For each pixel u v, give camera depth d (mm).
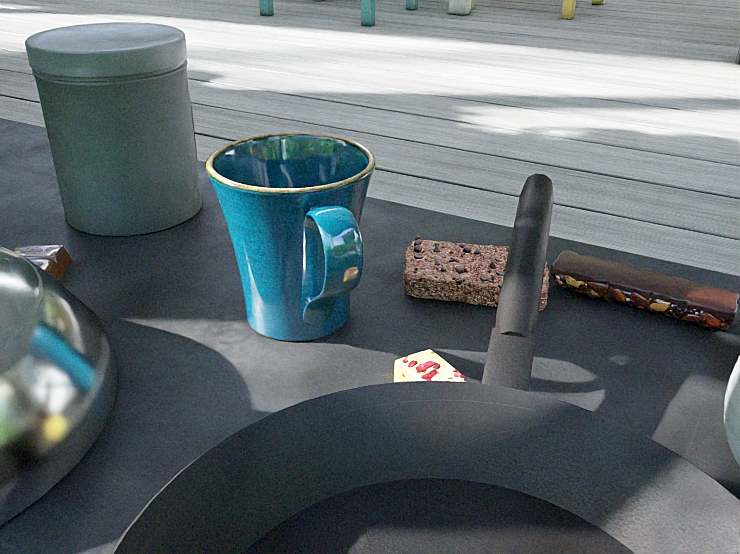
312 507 312
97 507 319
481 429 325
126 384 395
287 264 401
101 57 487
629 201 1011
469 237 562
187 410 377
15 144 738
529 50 1881
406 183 1060
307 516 308
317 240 394
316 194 372
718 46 1957
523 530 303
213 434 361
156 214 555
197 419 371
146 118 520
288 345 430
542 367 414
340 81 1580
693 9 2508
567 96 1490
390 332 444
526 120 1339
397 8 2445
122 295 478
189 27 2099
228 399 385
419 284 475
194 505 276
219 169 413
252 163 441
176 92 535
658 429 369
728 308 440
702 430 368
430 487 324
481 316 461
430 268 485
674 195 1032
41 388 328
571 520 308
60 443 329
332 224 354
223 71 1639
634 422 373
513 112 1384
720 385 401
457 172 1101
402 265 520
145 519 256
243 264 417
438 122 1321
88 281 494
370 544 296
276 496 304
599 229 929
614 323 456
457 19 2273
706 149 1209
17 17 2205
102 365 371
